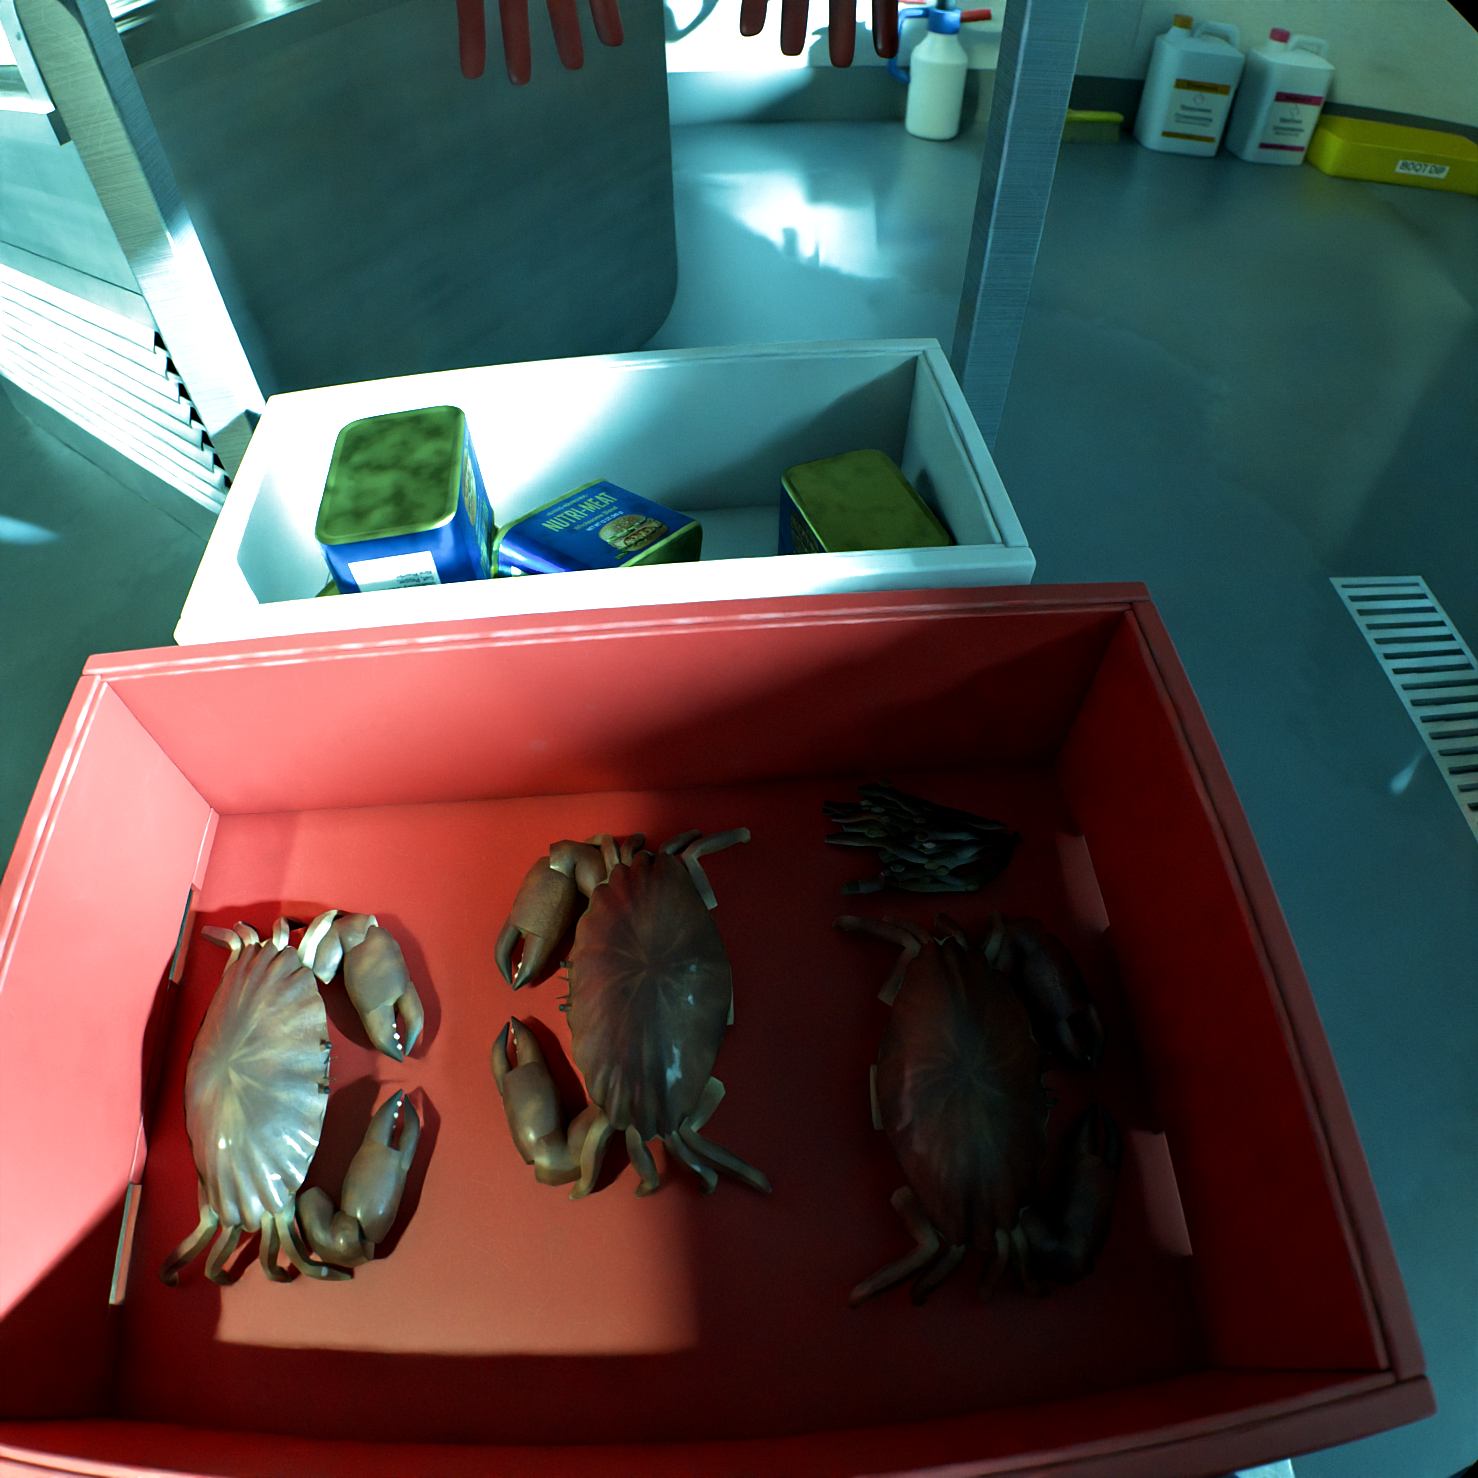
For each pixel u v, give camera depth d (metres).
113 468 1.109
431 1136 0.454
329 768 0.534
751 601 0.464
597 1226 0.428
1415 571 0.978
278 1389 0.378
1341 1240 0.283
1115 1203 0.424
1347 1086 0.643
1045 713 0.533
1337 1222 0.287
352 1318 0.400
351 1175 0.420
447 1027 0.489
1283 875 0.755
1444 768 0.814
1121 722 0.473
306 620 0.482
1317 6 1.578
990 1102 0.407
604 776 0.559
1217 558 0.987
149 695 0.465
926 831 0.539
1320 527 1.021
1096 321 1.292
